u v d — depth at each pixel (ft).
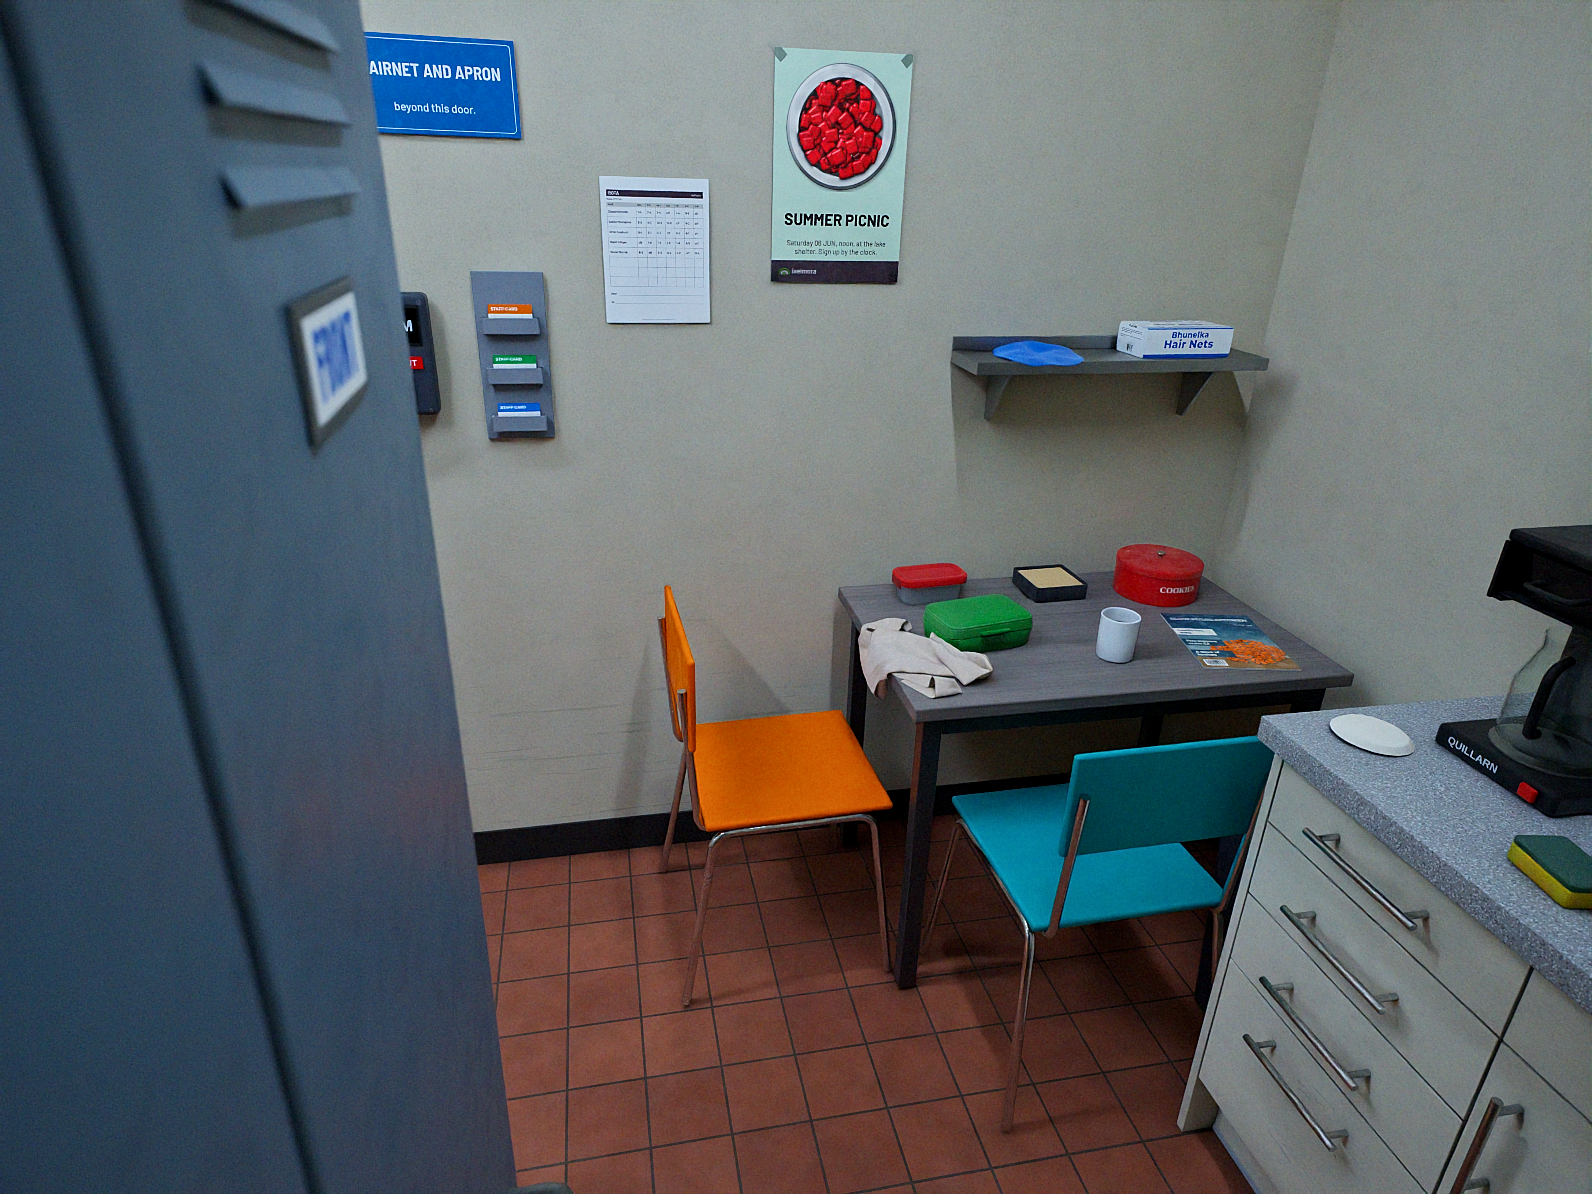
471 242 6.264
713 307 6.733
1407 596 6.487
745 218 6.540
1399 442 6.480
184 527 0.635
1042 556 8.091
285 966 0.778
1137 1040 6.705
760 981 7.087
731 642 7.826
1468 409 5.969
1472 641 6.032
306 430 0.918
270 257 0.845
